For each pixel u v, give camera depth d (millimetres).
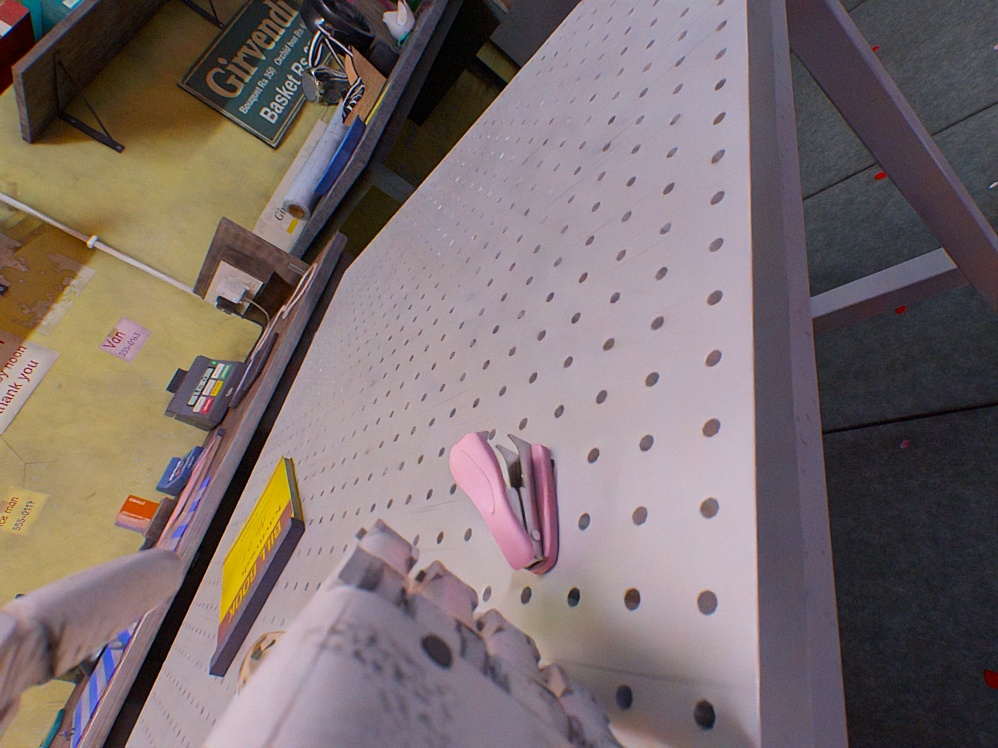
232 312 1341
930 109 1018
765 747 117
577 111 387
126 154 1481
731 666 128
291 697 61
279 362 977
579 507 196
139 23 1559
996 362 749
